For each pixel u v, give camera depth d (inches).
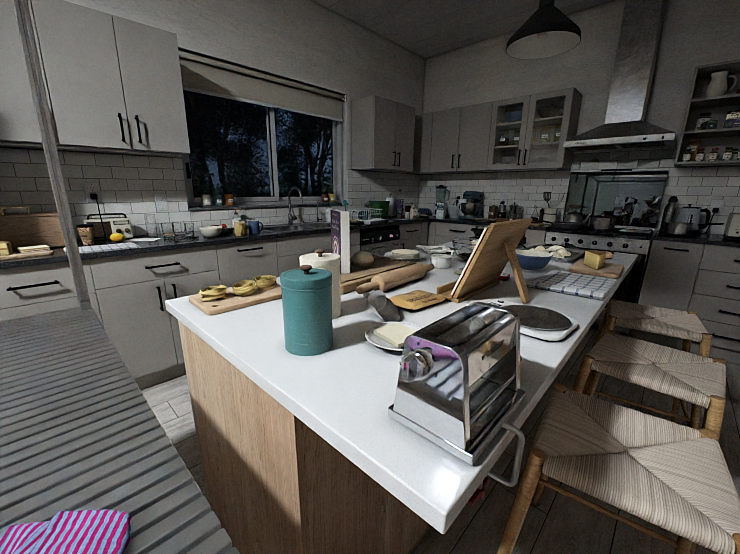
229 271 87.36
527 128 126.41
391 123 136.47
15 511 15.45
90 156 79.79
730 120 91.42
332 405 19.16
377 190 157.13
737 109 96.30
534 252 54.97
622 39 105.04
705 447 28.19
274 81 111.19
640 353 46.25
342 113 137.12
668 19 103.24
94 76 68.00
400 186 169.10
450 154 150.70
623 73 106.41
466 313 20.35
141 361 75.86
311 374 22.39
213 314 32.74
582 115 124.11
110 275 68.50
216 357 30.43
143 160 87.87
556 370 23.80
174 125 80.39
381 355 25.06
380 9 119.95
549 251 69.59
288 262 100.44
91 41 66.58
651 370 40.93
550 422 31.50
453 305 36.21
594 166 124.36
